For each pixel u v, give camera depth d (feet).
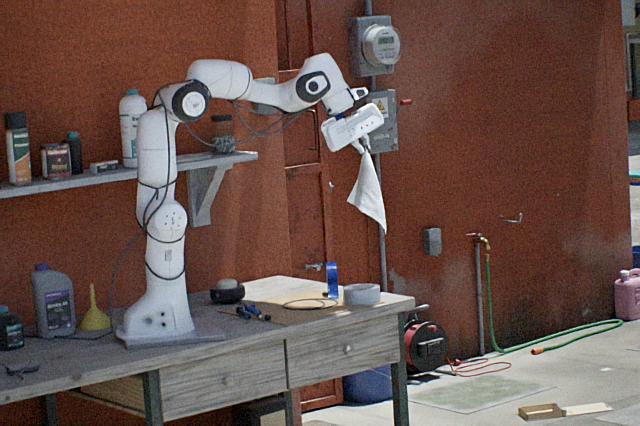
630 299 27.566
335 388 23.472
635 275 29.351
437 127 25.066
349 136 16.163
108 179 16.267
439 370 25.031
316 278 23.211
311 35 22.811
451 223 25.381
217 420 18.111
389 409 23.152
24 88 16.350
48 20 16.465
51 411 16.558
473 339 25.848
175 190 17.567
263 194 18.300
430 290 25.201
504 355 25.857
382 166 24.429
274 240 18.438
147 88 17.259
